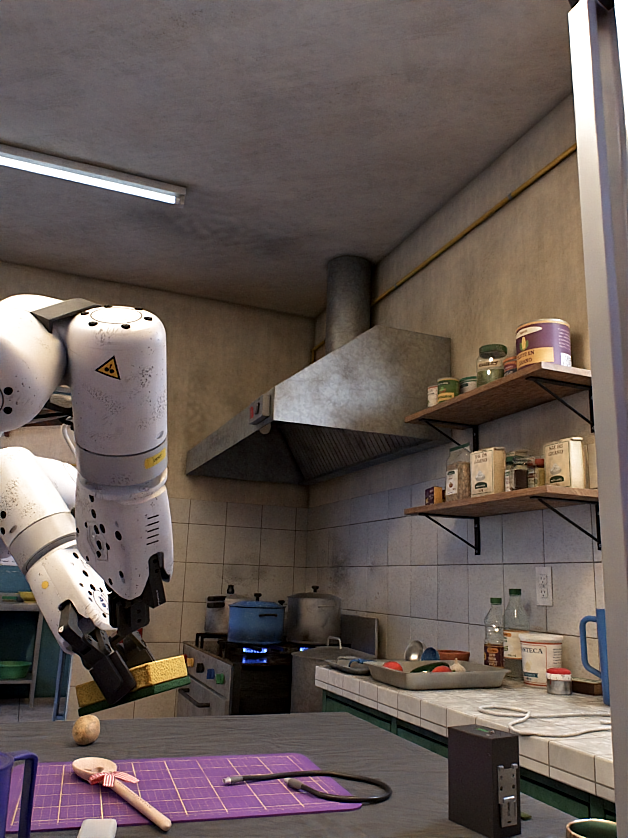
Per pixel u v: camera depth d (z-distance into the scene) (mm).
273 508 3899
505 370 2198
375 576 3107
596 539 1883
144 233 3261
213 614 3283
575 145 2162
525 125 2405
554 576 2050
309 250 3374
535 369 1854
